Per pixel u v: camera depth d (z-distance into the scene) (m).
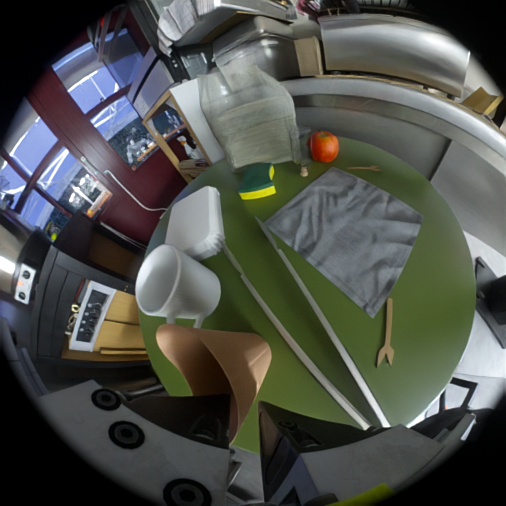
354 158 0.266
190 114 0.446
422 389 0.057
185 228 0.242
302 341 0.140
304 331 0.145
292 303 0.165
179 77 0.301
